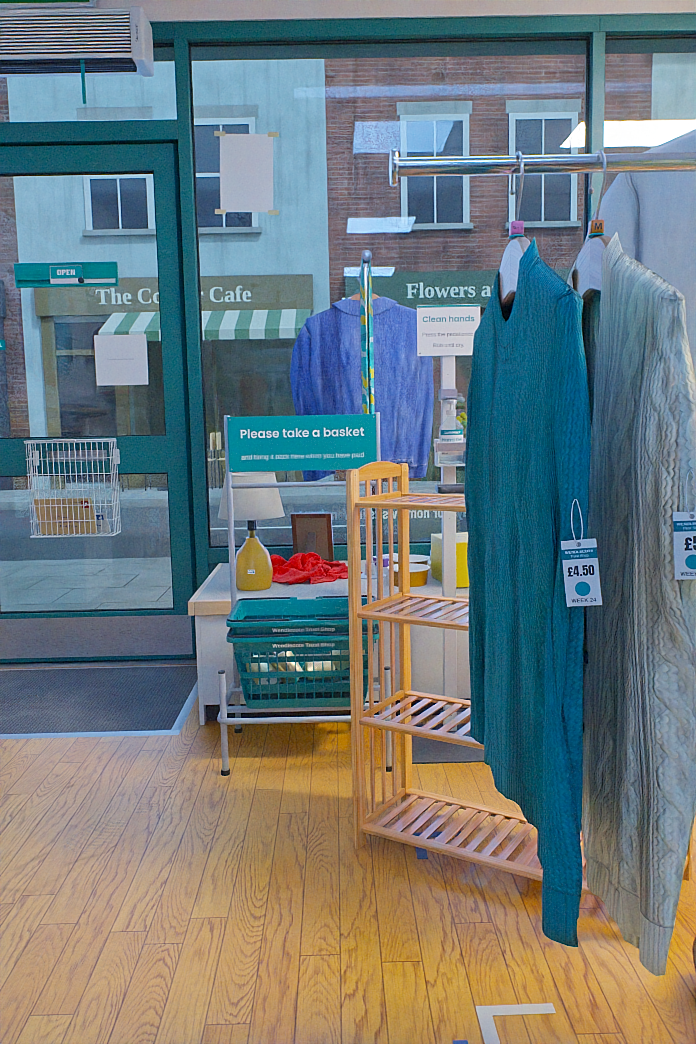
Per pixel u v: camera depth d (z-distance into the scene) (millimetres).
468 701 2079
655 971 748
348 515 1905
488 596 1042
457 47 3579
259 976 1547
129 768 2495
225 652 2810
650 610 736
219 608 2780
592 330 967
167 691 3191
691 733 716
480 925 1688
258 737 2719
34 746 2682
